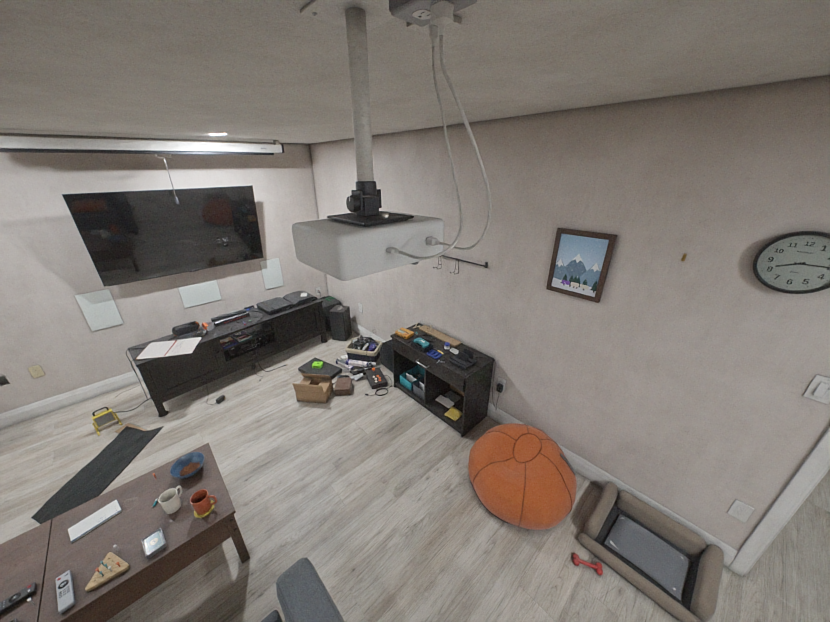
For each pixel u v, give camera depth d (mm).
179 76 987
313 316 3814
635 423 1902
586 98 1413
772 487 1513
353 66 601
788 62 939
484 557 1802
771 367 1399
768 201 1270
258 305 3590
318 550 1847
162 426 2752
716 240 1414
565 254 1905
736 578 1695
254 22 630
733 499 1643
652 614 1565
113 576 1368
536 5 580
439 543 1872
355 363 3475
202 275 3460
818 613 1559
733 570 1721
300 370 3448
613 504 2026
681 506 1841
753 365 1441
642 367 1786
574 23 657
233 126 2161
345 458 2428
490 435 2226
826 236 1164
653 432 1840
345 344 3992
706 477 1705
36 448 2558
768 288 1338
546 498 1846
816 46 811
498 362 2568
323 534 1927
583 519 1987
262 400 3050
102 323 3008
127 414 2900
